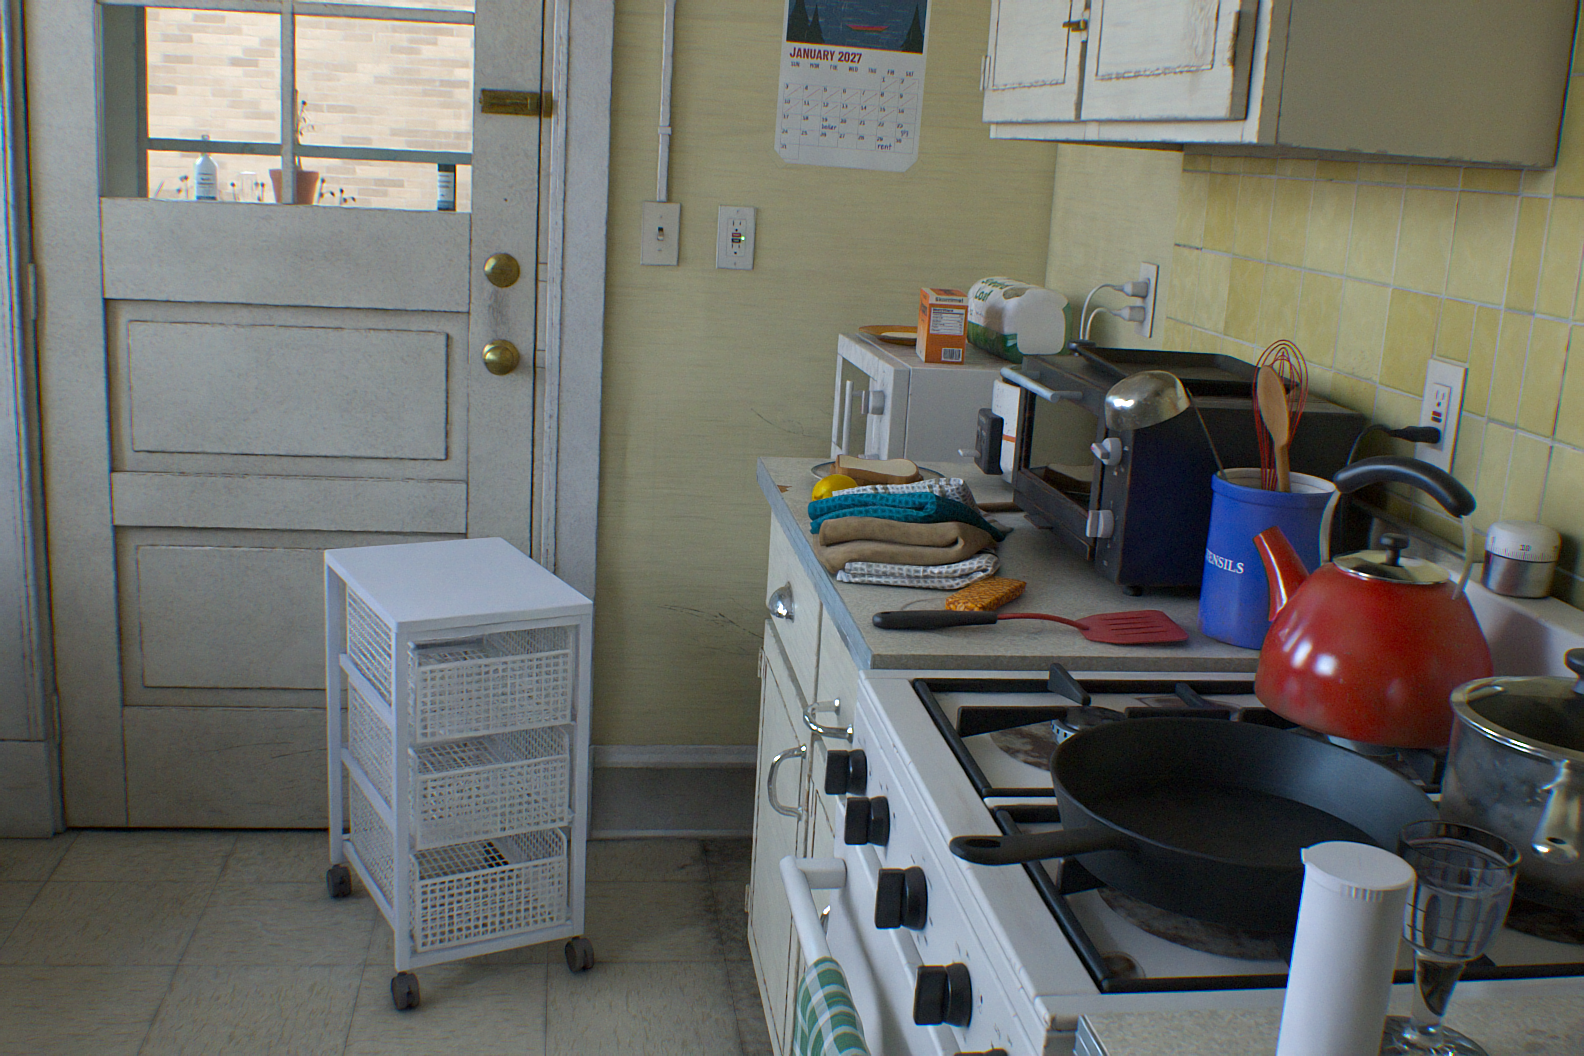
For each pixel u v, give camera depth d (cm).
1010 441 218.4
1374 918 73.5
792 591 212.1
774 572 230.6
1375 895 73.1
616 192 285.9
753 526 305.1
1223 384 174.4
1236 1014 87.2
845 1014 116.7
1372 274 177.2
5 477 280.9
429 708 240.9
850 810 130.8
